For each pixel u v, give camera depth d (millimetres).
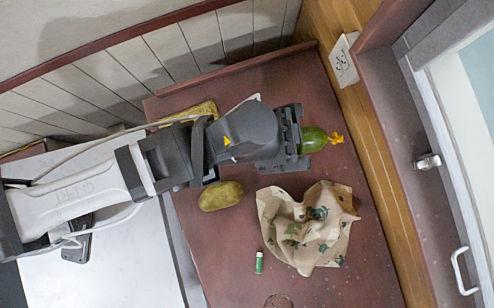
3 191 352
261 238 792
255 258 787
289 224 755
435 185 451
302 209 750
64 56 672
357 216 756
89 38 657
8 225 346
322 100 826
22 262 779
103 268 777
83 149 462
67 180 381
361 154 794
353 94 716
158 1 623
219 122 399
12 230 346
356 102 715
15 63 625
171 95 832
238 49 1000
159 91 803
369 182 799
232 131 392
